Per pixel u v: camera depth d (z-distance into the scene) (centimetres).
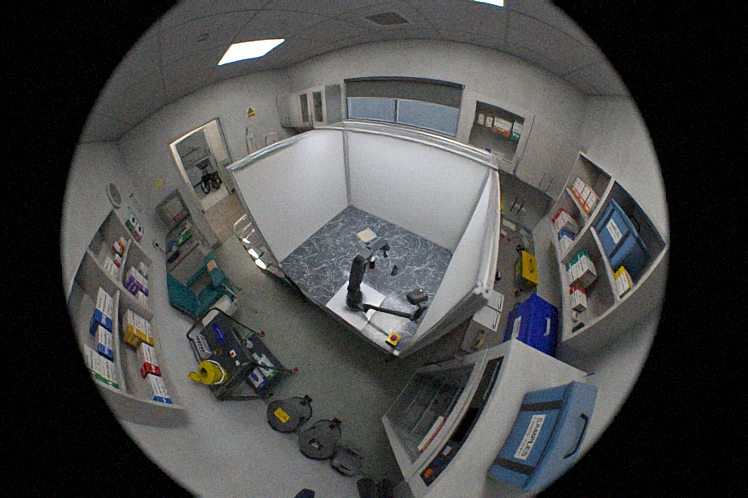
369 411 117.0
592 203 36.0
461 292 46.8
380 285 130.7
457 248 131.5
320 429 82.0
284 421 79.3
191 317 115.3
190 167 432.3
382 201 166.8
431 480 13.0
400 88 149.9
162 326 60.2
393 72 136.5
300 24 55.1
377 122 195.0
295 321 181.9
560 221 70.8
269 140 248.5
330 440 72.6
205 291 147.2
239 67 106.6
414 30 72.8
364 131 92.3
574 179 55.0
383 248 101.7
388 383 137.1
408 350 73.4
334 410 117.0
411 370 145.0
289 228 139.2
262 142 249.1
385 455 80.4
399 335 104.5
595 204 34.2
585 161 41.2
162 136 94.7
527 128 80.9
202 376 58.0
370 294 124.2
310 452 62.2
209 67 63.8
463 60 88.0
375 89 165.6
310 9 36.8
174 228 165.8
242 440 40.3
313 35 82.2
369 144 133.2
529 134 83.6
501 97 93.1
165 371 26.5
